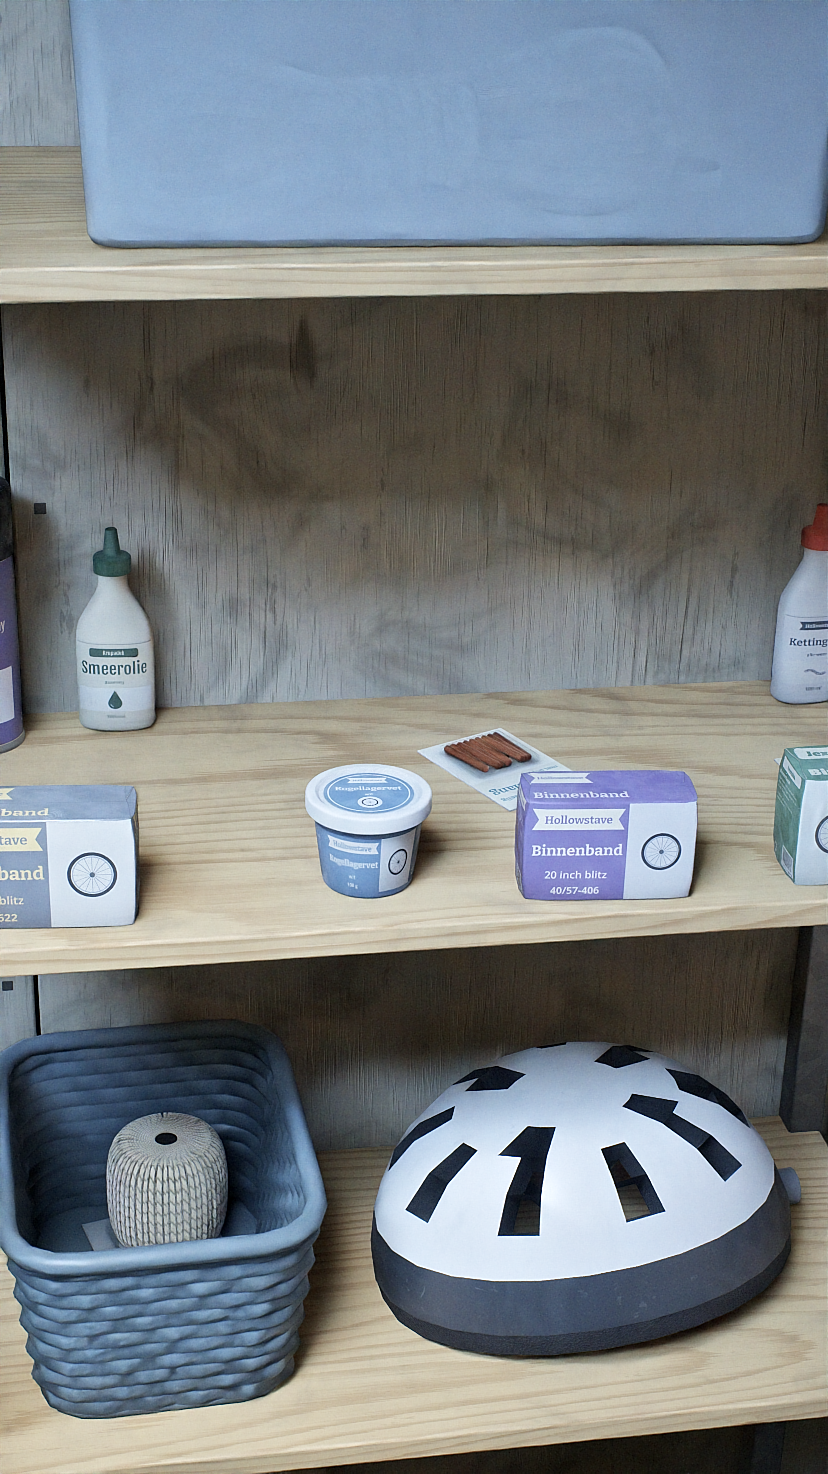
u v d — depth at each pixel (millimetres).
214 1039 1446
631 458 1365
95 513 1324
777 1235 1377
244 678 1385
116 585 1308
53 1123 1440
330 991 1492
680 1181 1326
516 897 1171
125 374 1291
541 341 1324
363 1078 1526
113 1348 1267
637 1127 1339
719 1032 1558
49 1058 1426
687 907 1166
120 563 1301
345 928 1138
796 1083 1554
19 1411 1300
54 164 1178
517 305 1312
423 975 1498
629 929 1164
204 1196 1384
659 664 1428
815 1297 1410
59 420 1297
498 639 1402
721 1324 1385
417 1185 1350
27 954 1112
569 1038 1539
